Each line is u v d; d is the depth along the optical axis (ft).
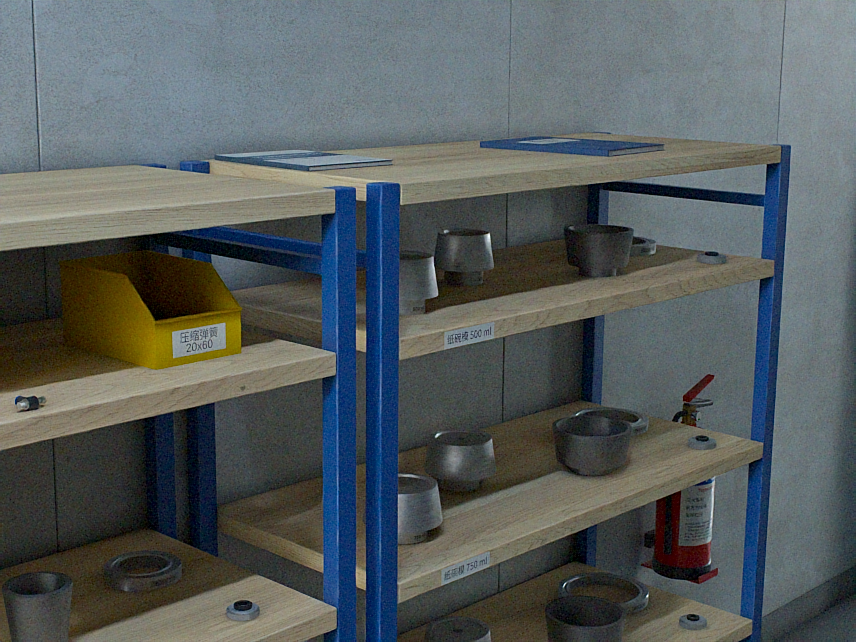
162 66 7.715
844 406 14.399
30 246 5.409
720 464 9.464
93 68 7.402
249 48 8.134
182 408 6.064
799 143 12.930
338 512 6.859
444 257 8.447
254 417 8.582
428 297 7.545
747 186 12.376
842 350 14.180
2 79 7.032
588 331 10.817
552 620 9.282
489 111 9.738
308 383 8.869
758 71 12.226
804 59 12.771
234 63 8.072
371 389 6.995
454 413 9.943
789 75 12.619
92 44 7.376
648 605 10.360
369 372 6.988
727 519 12.990
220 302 6.693
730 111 11.993
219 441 8.408
